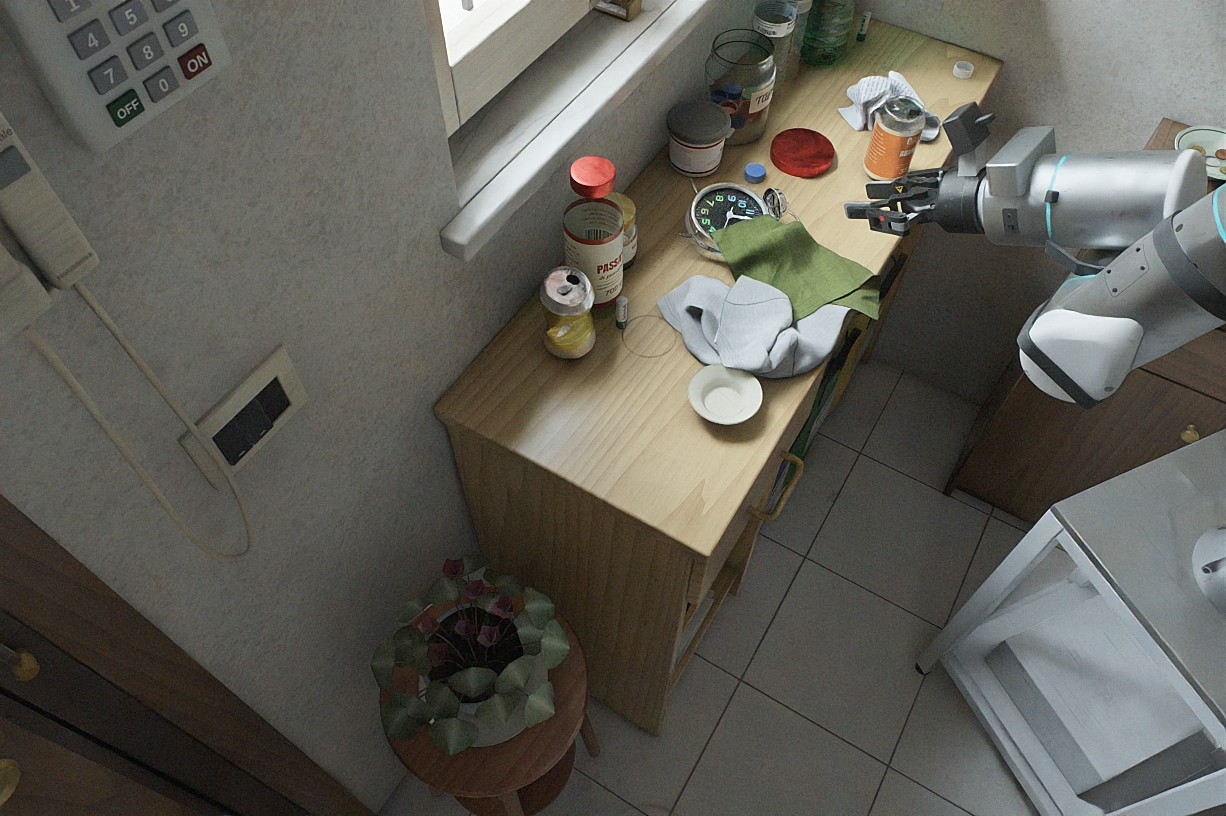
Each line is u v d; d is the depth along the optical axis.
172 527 0.749
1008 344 1.900
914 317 1.987
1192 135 1.334
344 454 0.936
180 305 0.649
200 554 0.798
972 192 0.971
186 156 0.596
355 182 0.758
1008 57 1.464
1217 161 1.323
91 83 0.491
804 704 1.671
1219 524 1.162
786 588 1.804
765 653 1.726
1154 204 0.834
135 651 0.757
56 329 0.568
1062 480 1.681
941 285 1.881
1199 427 1.427
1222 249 0.715
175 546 0.764
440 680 1.027
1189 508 1.175
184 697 0.852
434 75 0.788
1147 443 1.507
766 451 1.026
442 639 1.102
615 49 1.085
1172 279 0.758
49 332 0.564
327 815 1.312
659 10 1.134
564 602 1.343
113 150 0.547
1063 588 1.651
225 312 0.692
